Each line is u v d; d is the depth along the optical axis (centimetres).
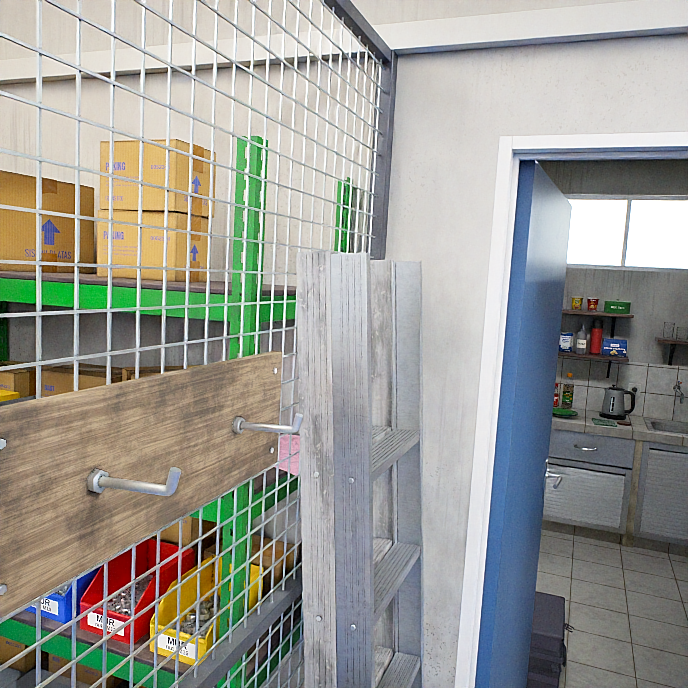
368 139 146.6
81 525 68.0
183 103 177.4
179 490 84.5
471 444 155.6
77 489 66.9
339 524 116.4
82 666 180.7
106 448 70.5
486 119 147.7
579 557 411.0
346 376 113.4
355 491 114.6
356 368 112.5
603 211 475.3
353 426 113.7
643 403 470.3
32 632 145.7
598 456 432.3
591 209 478.2
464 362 154.5
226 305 94.5
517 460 178.0
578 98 140.2
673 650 310.6
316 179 164.7
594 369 480.8
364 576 115.4
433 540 161.3
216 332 179.9
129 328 191.0
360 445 113.5
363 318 111.2
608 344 466.7
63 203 165.8
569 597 357.6
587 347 482.2
